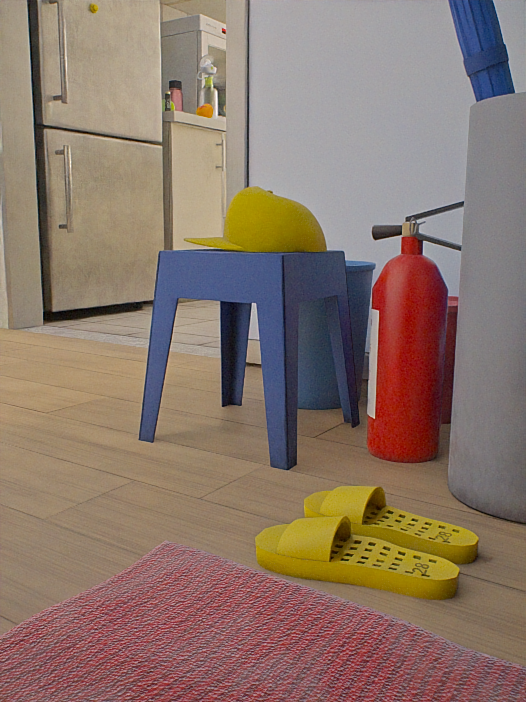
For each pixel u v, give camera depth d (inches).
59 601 24.53
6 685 19.67
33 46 88.18
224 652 21.36
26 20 85.01
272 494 34.51
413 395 38.43
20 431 44.69
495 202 30.06
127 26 99.09
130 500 33.60
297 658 21.08
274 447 38.25
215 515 31.94
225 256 39.03
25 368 64.32
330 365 49.85
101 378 60.39
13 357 69.62
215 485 35.67
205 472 37.55
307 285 39.86
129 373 62.57
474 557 27.81
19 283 88.26
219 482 36.10
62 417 48.04
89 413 49.10
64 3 89.64
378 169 56.02
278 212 39.79
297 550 26.20
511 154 29.21
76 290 96.47
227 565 26.57
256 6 60.05
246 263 38.38
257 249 39.85
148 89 103.93
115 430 45.10
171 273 40.97
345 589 25.50
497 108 29.54
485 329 31.15
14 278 87.56
